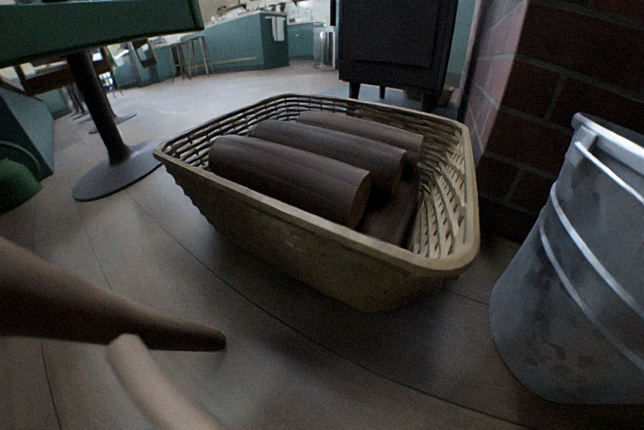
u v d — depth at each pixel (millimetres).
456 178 261
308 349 222
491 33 351
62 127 1569
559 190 148
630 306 69
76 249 301
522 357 161
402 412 165
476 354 203
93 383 147
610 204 85
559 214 138
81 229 346
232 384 184
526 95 214
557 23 146
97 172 515
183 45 3321
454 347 214
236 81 2007
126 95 3043
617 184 72
